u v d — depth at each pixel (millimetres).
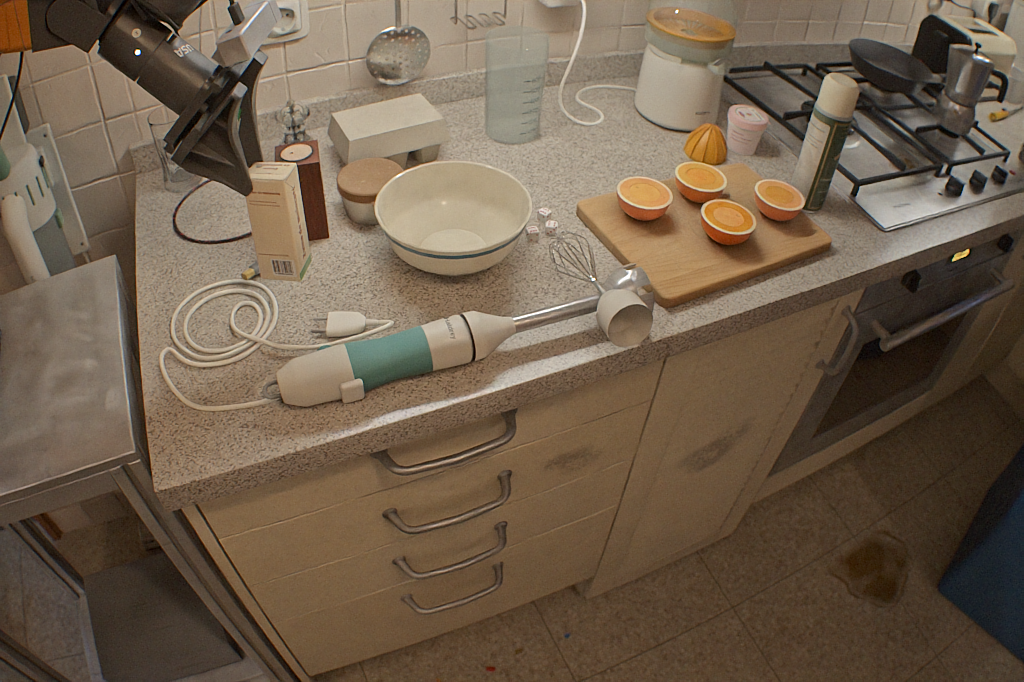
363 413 704
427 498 901
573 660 1389
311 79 1044
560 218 946
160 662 1067
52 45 463
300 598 954
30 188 812
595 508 1140
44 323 758
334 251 876
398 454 808
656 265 862
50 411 667
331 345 748
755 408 1158
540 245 904
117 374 713
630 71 1270
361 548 922
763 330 985
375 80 1096
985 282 1312
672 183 993
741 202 974
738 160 1091
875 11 1432
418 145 986
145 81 530
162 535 751
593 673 1369
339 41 1020
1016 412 1912
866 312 1100
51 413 665
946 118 1178
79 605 1217
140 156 971
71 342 740
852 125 1140
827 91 873
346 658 1180
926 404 1695
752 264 877
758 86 1299
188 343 753
